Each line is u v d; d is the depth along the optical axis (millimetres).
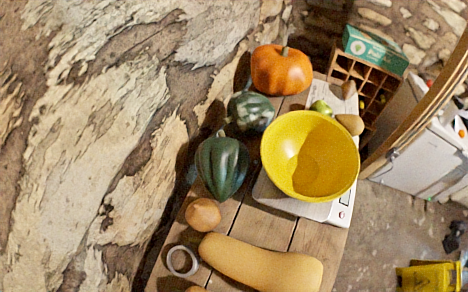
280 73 435
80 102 129
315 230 338
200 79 398
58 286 82
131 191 263
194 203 334
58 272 90
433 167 794
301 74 443
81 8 76
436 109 494
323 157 356
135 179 272
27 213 61
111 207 225
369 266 946
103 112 170
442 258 777
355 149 288
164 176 353
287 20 1036
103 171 196
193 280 284
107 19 118
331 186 305
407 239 996
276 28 803
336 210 332
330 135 339
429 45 654
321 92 557
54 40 66
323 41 1142
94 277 160
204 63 350
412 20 611
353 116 417
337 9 870
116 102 187
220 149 311
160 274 284
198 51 317
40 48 53
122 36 160
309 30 1125
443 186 857
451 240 754
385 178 1171
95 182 183
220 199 334
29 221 62
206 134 510
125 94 199
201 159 317
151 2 164
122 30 154
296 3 961
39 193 84
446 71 371
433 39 591
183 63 308
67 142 124
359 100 1069
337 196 243
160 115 310
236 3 350
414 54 801
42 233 80
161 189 351
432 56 705
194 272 291
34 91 66
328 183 316
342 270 966
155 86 255
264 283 223
